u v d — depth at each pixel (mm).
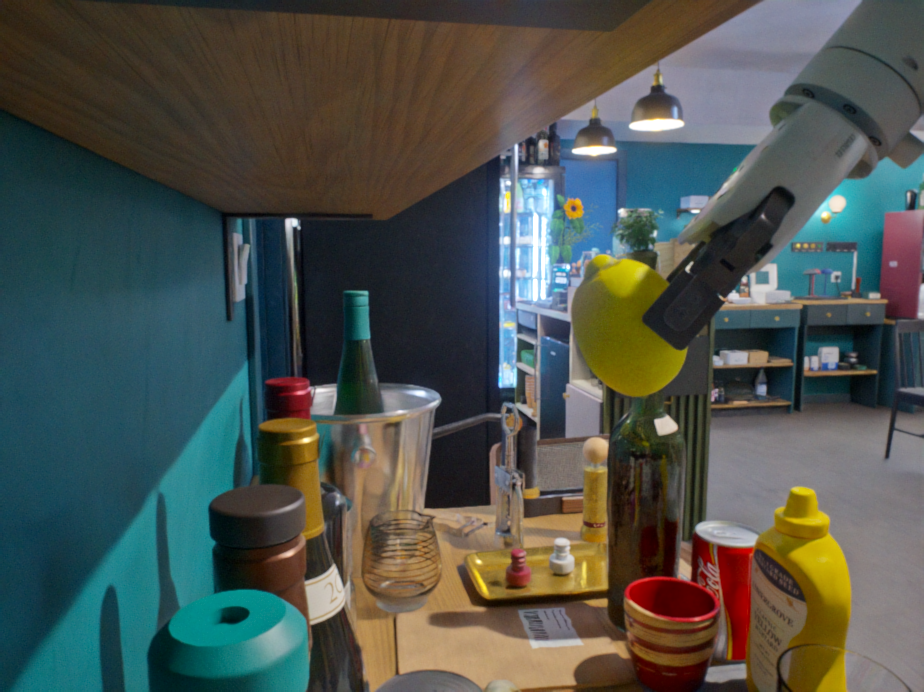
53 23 153
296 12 132
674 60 4661
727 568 655
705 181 5770
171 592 490
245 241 994
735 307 5524
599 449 938
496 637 708
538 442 1714
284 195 578
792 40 4237
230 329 839
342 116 255
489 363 2172
